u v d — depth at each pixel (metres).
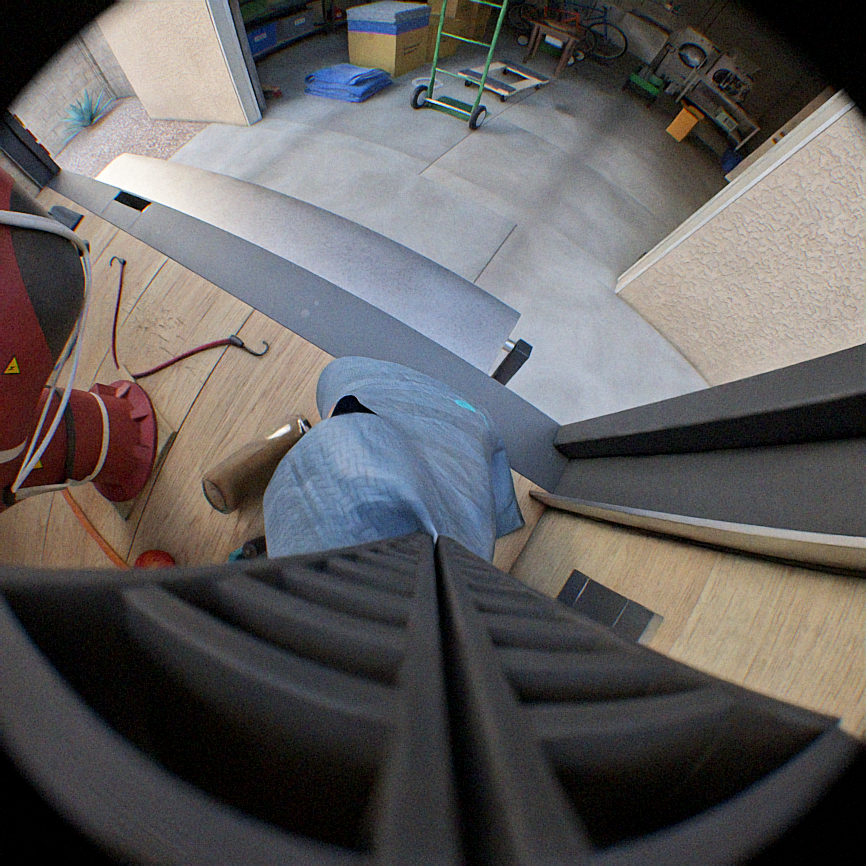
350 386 0.281
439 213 1.408
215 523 0.406
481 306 0.651
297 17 1.163
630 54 2.379
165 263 0.428
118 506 0.372
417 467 0.109
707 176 1.873
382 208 1.379
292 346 0.443
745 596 0.121
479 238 1.415
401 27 1.051
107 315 0.405
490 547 0.150
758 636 0.096
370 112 1.456
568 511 0.393
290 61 1.483
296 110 1.409
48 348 0.125
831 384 0.084
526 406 0.472
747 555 0.135
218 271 0.439
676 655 0.143
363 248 0.636
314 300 0.453
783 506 0.121
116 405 0.339
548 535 0.412
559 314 1.419
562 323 1.416
